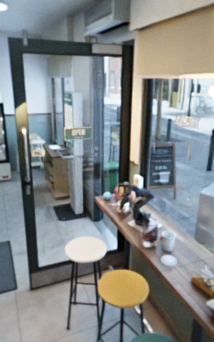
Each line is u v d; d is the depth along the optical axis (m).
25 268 2.870
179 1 1.566
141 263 2.560
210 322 1.131
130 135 2.502
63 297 2.499
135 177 2.273
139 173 2.450
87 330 2.181
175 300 2.092
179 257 1.531
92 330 2.181
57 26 4.132
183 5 1.538
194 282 1.331
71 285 2.092
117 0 2.107
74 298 2.396
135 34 2.227
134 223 1.860
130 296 1.643
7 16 3.835
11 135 5.632
